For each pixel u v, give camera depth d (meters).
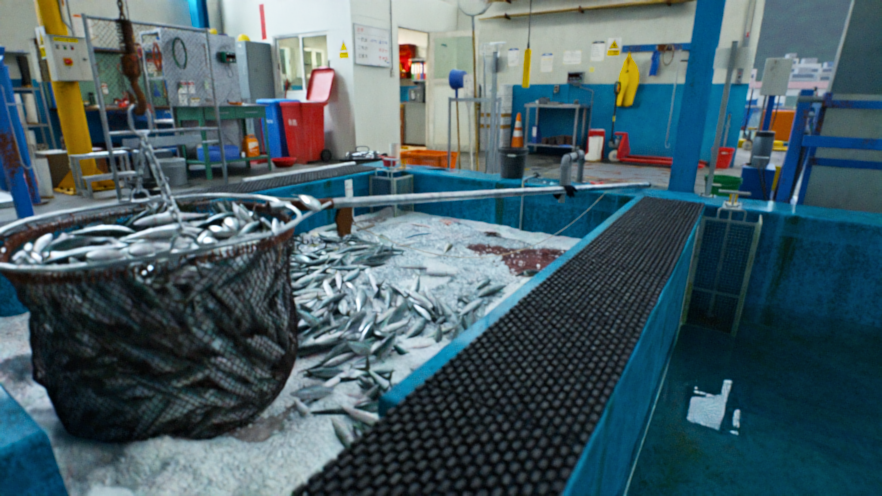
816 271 3.202
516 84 8.337
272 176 4.806
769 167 4.184
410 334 2.286
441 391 1.214
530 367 1.315
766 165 4.125
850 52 3.219
